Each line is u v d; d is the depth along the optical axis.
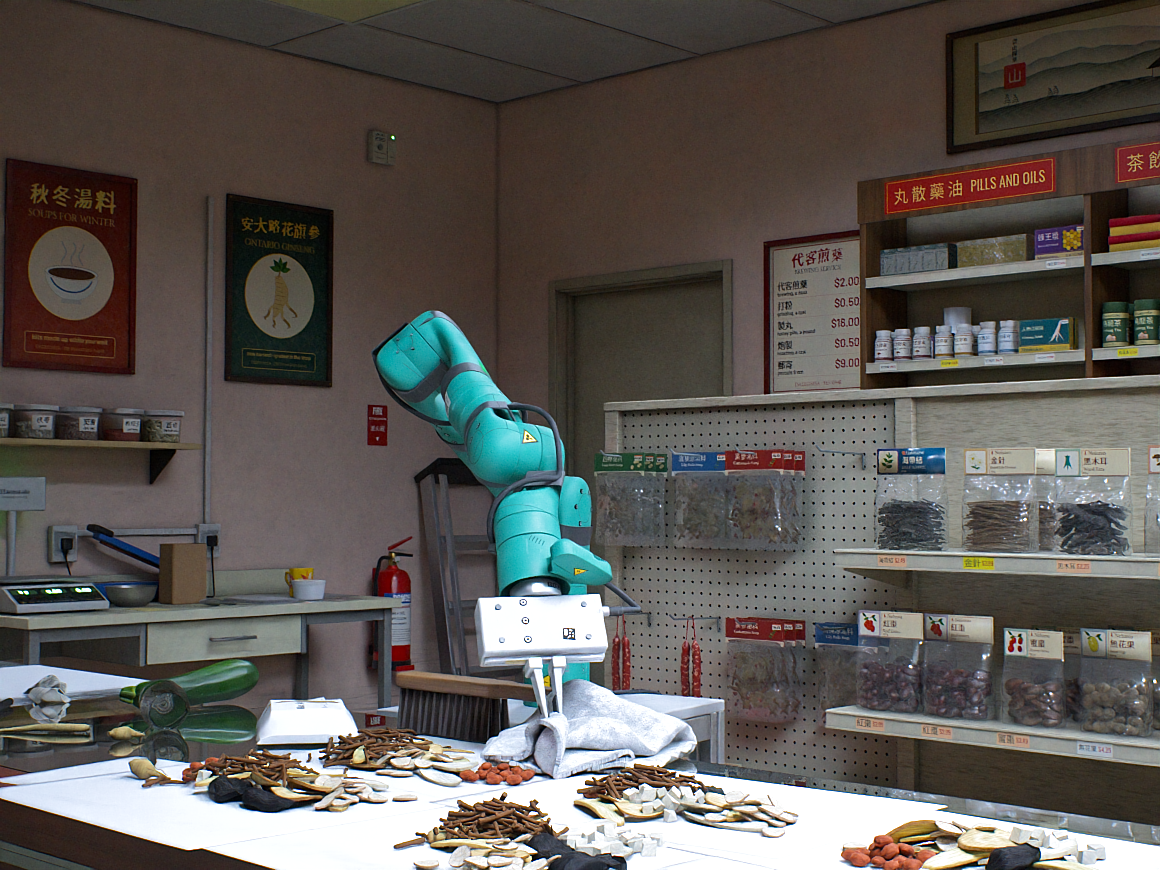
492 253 7.033
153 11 5.743
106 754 5.244
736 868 1.195
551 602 1.713
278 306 6.212
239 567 6.061
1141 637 2.789
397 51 6.250
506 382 6.988
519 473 1.798
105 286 5.687
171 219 5.892
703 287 6.379
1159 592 2.988
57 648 5.468
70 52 5.622
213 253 6.017
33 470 5.482
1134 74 5.109
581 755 1.610
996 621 3.210
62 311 5.567
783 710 3.459
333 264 6.414
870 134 5.774
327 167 6.406
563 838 1.269
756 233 6.103
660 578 3.799
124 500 5.725
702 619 3.711
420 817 1.385
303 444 6.286
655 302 6.544
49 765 5.495
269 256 6.188
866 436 3.428
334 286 6.414
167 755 5.821
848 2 5.619
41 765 5.474
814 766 3.490
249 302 6.117
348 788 1.457
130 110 5.784
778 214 6.037
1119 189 4.850
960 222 5.501
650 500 3.729
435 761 1.652
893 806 1.437
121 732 1.805
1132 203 5.091
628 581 3.866
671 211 6.390
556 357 6.789
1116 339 4.866
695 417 3.743
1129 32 5.125
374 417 6.539
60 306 5.562
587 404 6.780
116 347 5.711
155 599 5.770
